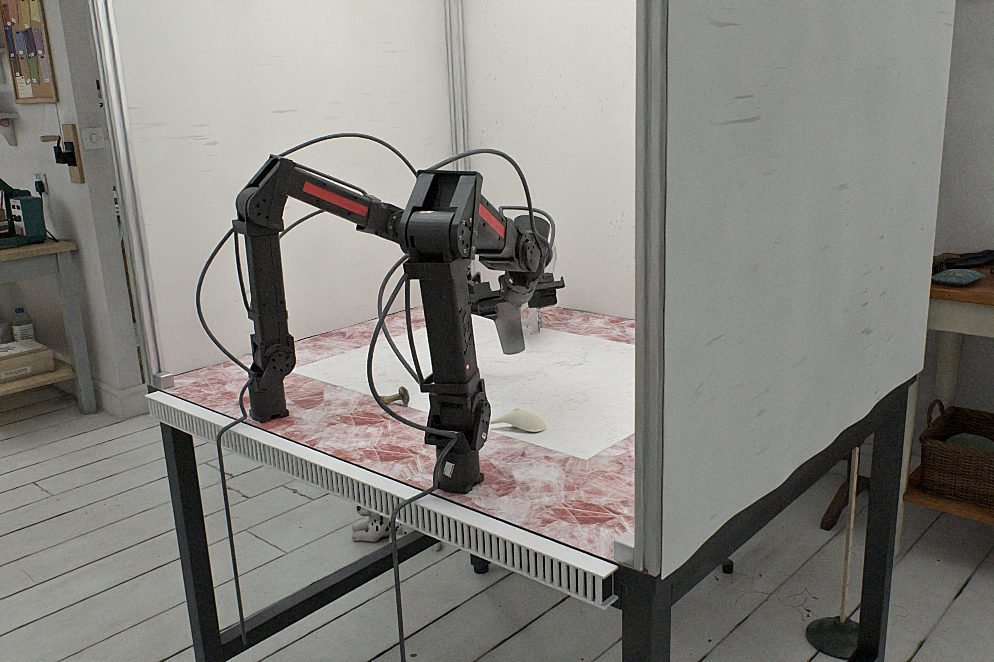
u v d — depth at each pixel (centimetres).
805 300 121.7
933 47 145.9
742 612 236.4
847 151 124.4
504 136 223.9
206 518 300.7
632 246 206.4
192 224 180.2
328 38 198.0
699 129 93.1
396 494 126.0
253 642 200.3
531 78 213.8
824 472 141.8
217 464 344.2
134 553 279.6
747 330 109.9
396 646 228.0
